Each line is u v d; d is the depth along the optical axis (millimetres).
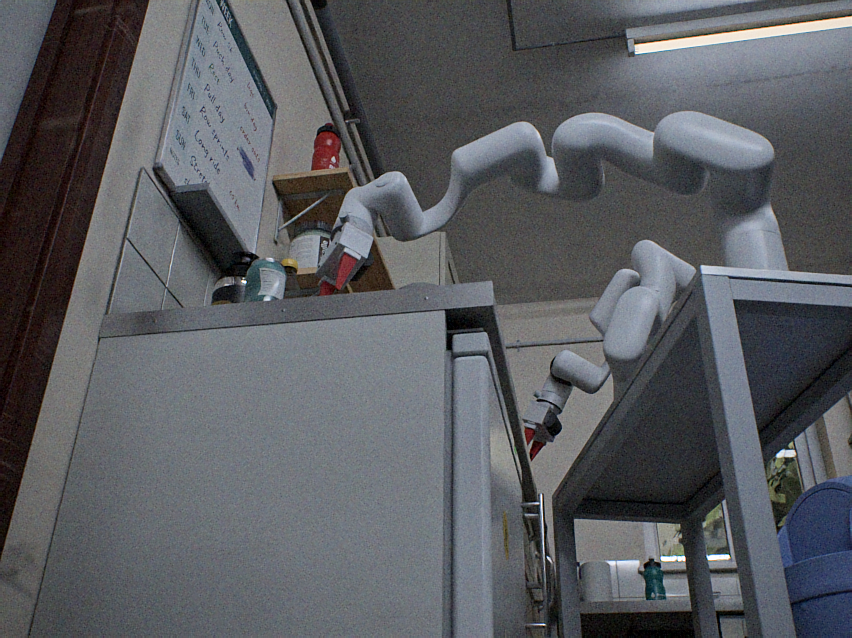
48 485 1209
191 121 1747
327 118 2823
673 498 1944
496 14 2805
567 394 2327
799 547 2312
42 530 1188
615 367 1931
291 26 2510
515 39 2887
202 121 1801
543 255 3948
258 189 2100
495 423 1284
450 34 2879
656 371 1350
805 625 2091
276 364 1275
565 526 1921
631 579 3533
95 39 1452
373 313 1286
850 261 3935
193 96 1766
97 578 1159
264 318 1319
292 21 2523
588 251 3914
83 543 1189
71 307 1298
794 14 2733
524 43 2905
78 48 1449
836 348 1349
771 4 2749
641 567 3523
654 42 2832
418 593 1067
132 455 1244
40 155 1333
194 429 1246
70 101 1384
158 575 1144
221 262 1834
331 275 1600
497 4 2772
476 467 1161
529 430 2265
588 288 4174
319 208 2326
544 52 2936
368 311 1289
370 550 1106
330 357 1263
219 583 1123
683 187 1492
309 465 1183
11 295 1199
